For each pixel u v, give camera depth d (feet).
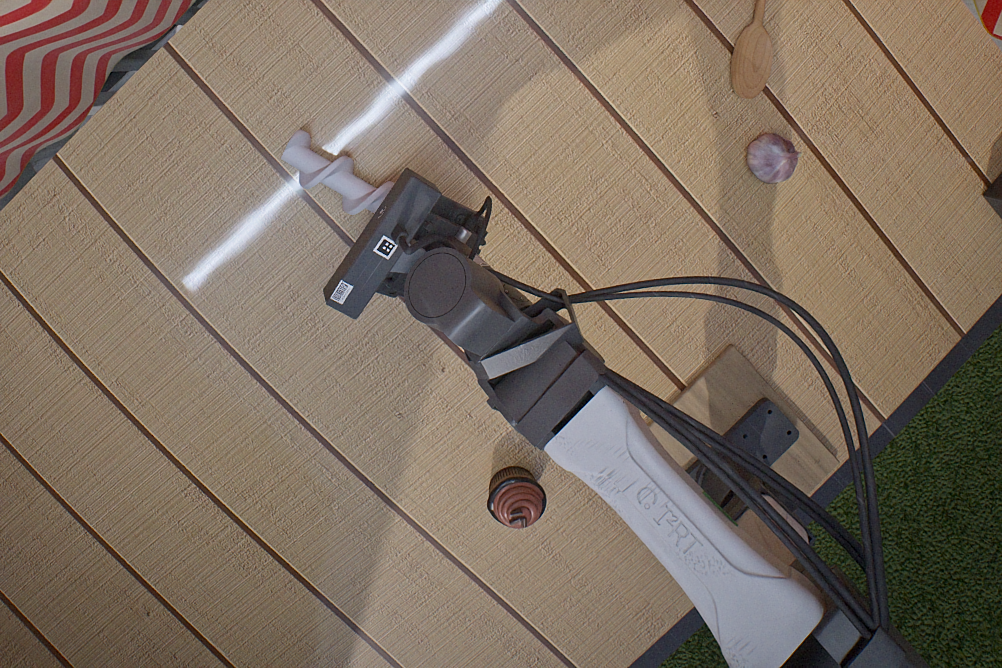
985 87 2.471
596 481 1.392
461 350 2.423
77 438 2.398
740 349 2.430
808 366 2.429
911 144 2.461
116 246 2.426
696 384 2.393
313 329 2.422
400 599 2.386
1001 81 2.473
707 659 5.101
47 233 2.425
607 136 2.453
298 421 2.409
